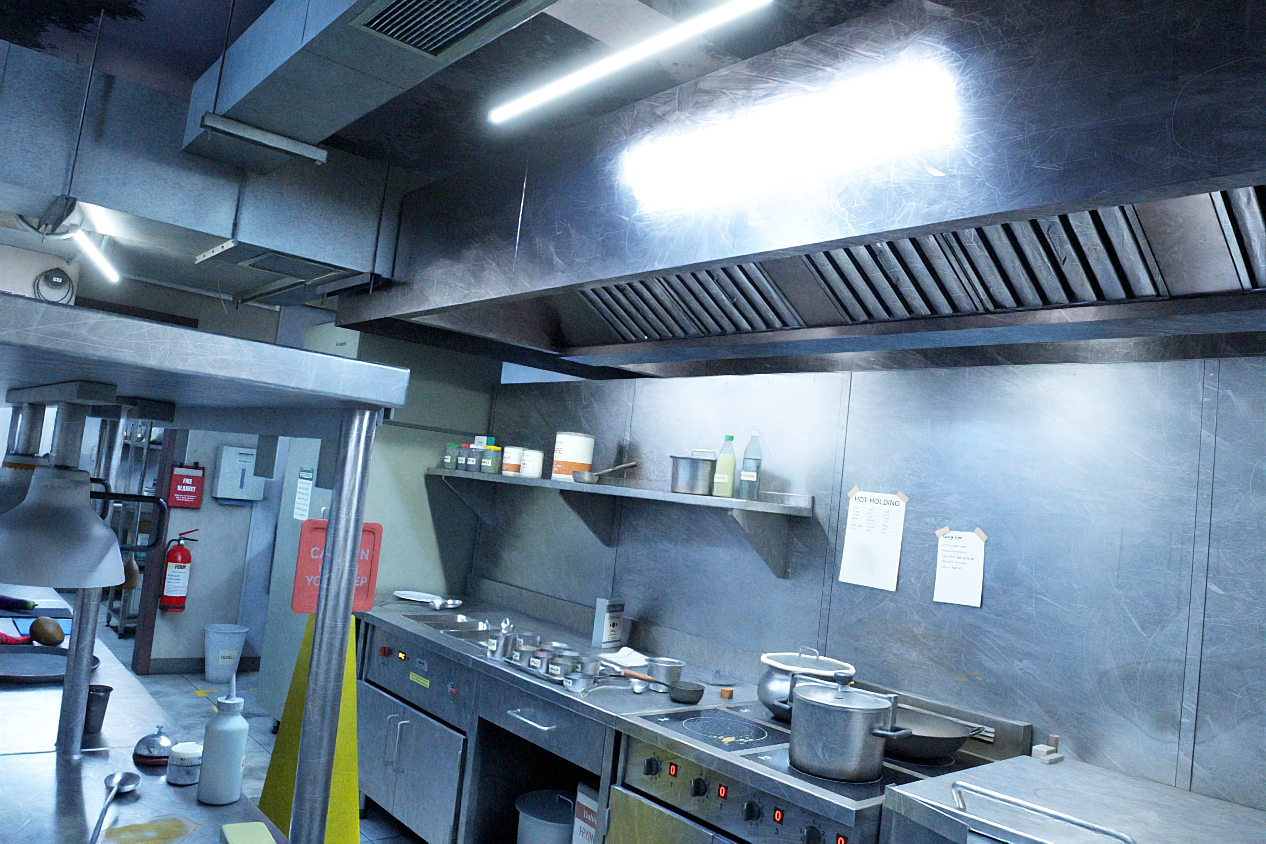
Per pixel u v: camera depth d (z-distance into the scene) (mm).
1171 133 1480
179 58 3361
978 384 2686
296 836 805
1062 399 2487
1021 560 2513
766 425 3297
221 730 1531
